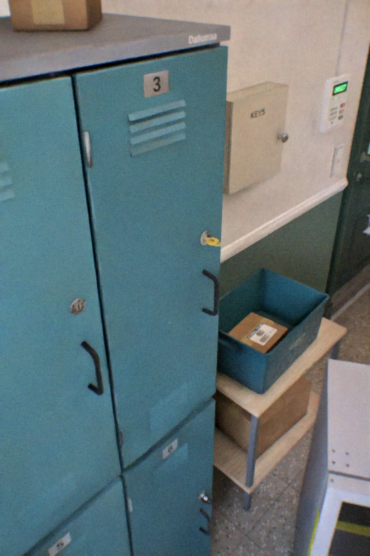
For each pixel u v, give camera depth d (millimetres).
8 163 609
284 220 2101
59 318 768
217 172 925
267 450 2058
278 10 1582
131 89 705
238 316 2012
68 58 616
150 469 1160
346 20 1877
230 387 1769
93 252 787
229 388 1765
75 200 706
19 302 700
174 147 815
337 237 2605
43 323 748
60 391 832
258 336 1842
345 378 1454
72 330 799
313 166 2148
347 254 2859
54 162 657
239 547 1880
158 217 850
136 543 1249
